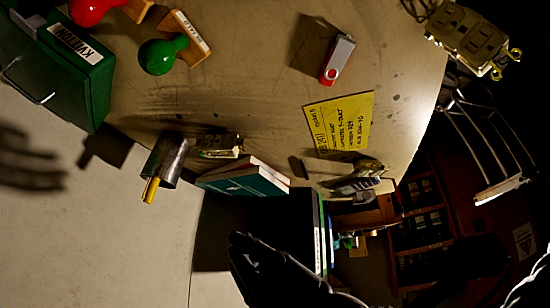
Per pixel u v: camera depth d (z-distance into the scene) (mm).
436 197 1094
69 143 138
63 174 121
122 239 199
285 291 86
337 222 721
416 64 127
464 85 688
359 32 112
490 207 591
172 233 312
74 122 119
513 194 459
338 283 1209
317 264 376
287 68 154
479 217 631
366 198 517
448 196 923
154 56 73
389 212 606
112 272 151
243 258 125
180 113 210
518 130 596
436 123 1113
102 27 72
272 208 538
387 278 1112
